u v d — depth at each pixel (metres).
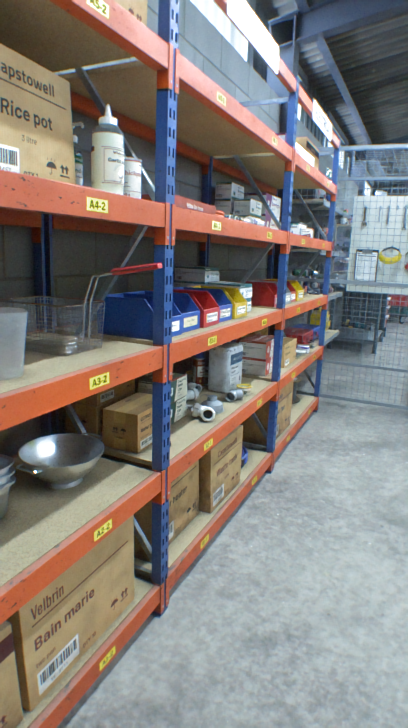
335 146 3.285
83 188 0.968
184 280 2.274
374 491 2.508
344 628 1.545
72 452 1.457
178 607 1.624
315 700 1.273
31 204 0.847
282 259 2.422
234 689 1.305
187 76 1.289
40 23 1.039
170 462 1.525
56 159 1.071
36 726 1.039
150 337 1.464
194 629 1.526
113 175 1.132
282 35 3.484
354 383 4.734
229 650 1.444
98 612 1.298
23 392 0.889
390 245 4.812
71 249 1.677
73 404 1.663
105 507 1.237
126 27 1.019
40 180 0.858
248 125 1.739
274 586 1.748
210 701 1.264
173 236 1.330
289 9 3.596
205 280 2.230
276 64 1.929
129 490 1.334
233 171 2.789
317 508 2.321
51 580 1.028
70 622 1.184
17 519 1.160
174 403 1.867
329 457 2.933
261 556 1.928
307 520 2.210
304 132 4.288
